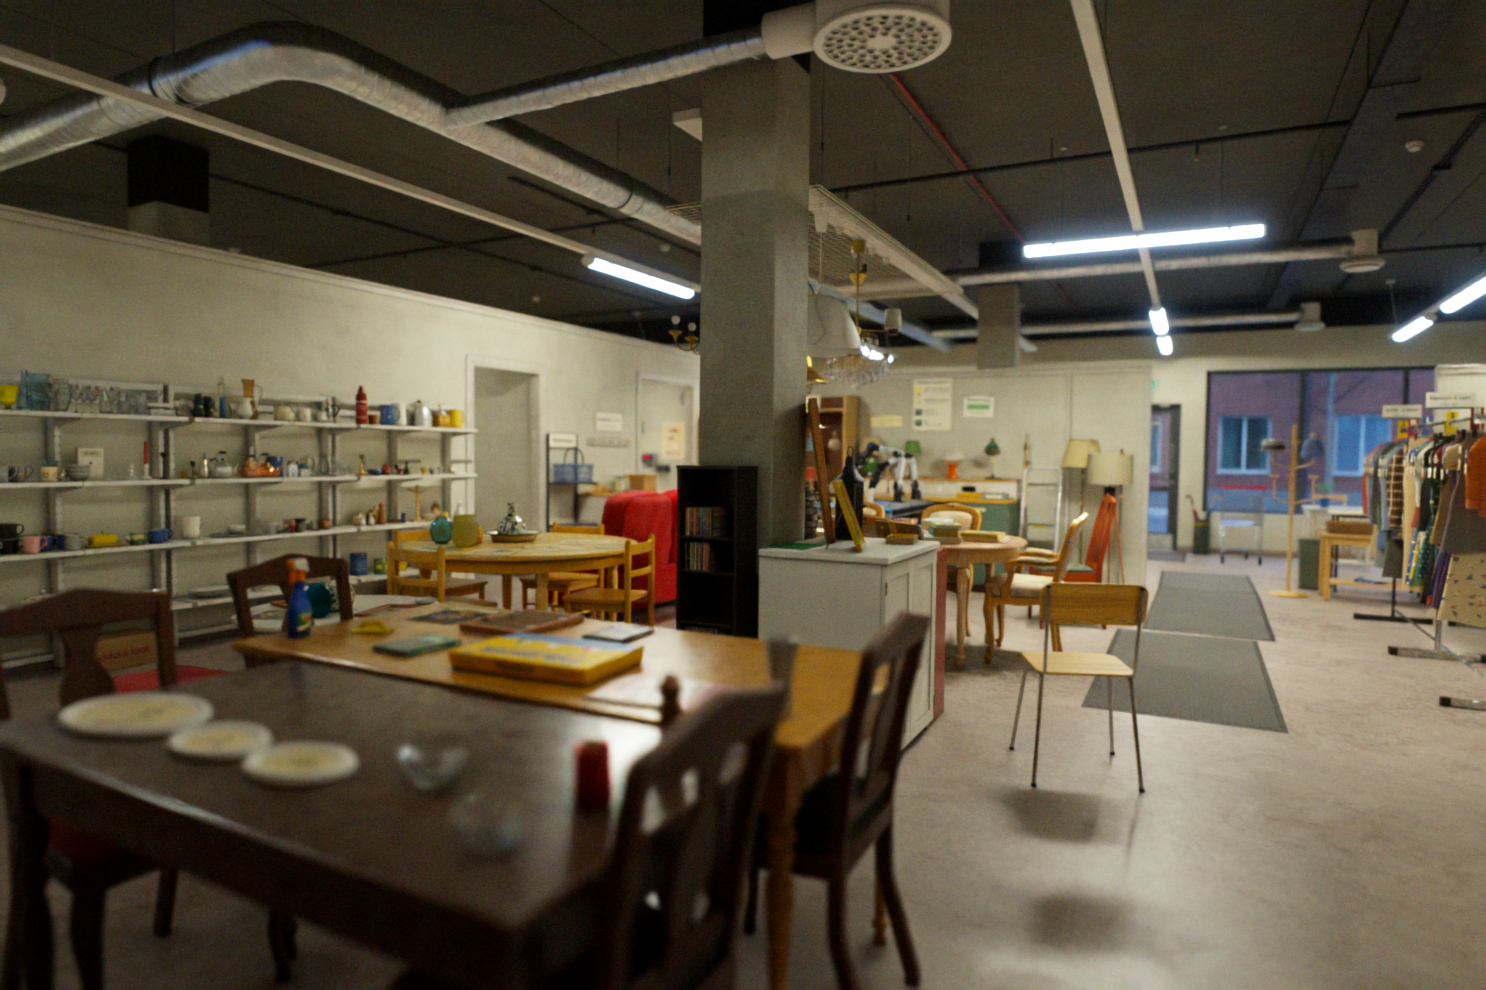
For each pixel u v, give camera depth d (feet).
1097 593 11.029
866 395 31.070
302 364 21.305
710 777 4.143
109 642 16.495
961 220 26.507
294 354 21.105
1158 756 12.408
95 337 17.198
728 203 12.835
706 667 7.207
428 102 13.685
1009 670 17.432
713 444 13.089
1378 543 21.260
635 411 34.071
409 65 16.165
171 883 7.410
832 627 11.657
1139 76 16.276
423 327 24.628
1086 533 27.783
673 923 4.161
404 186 16.905
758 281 12.649
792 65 12.865
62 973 6.895
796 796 5.612
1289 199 23.754
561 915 3.838
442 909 3.445
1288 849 9.415
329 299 21.914
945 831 9.873
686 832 4.091
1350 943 7.547
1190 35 14.636
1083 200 24.242
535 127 19.267
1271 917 7.997
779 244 12.646
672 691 4.786
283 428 20.909
